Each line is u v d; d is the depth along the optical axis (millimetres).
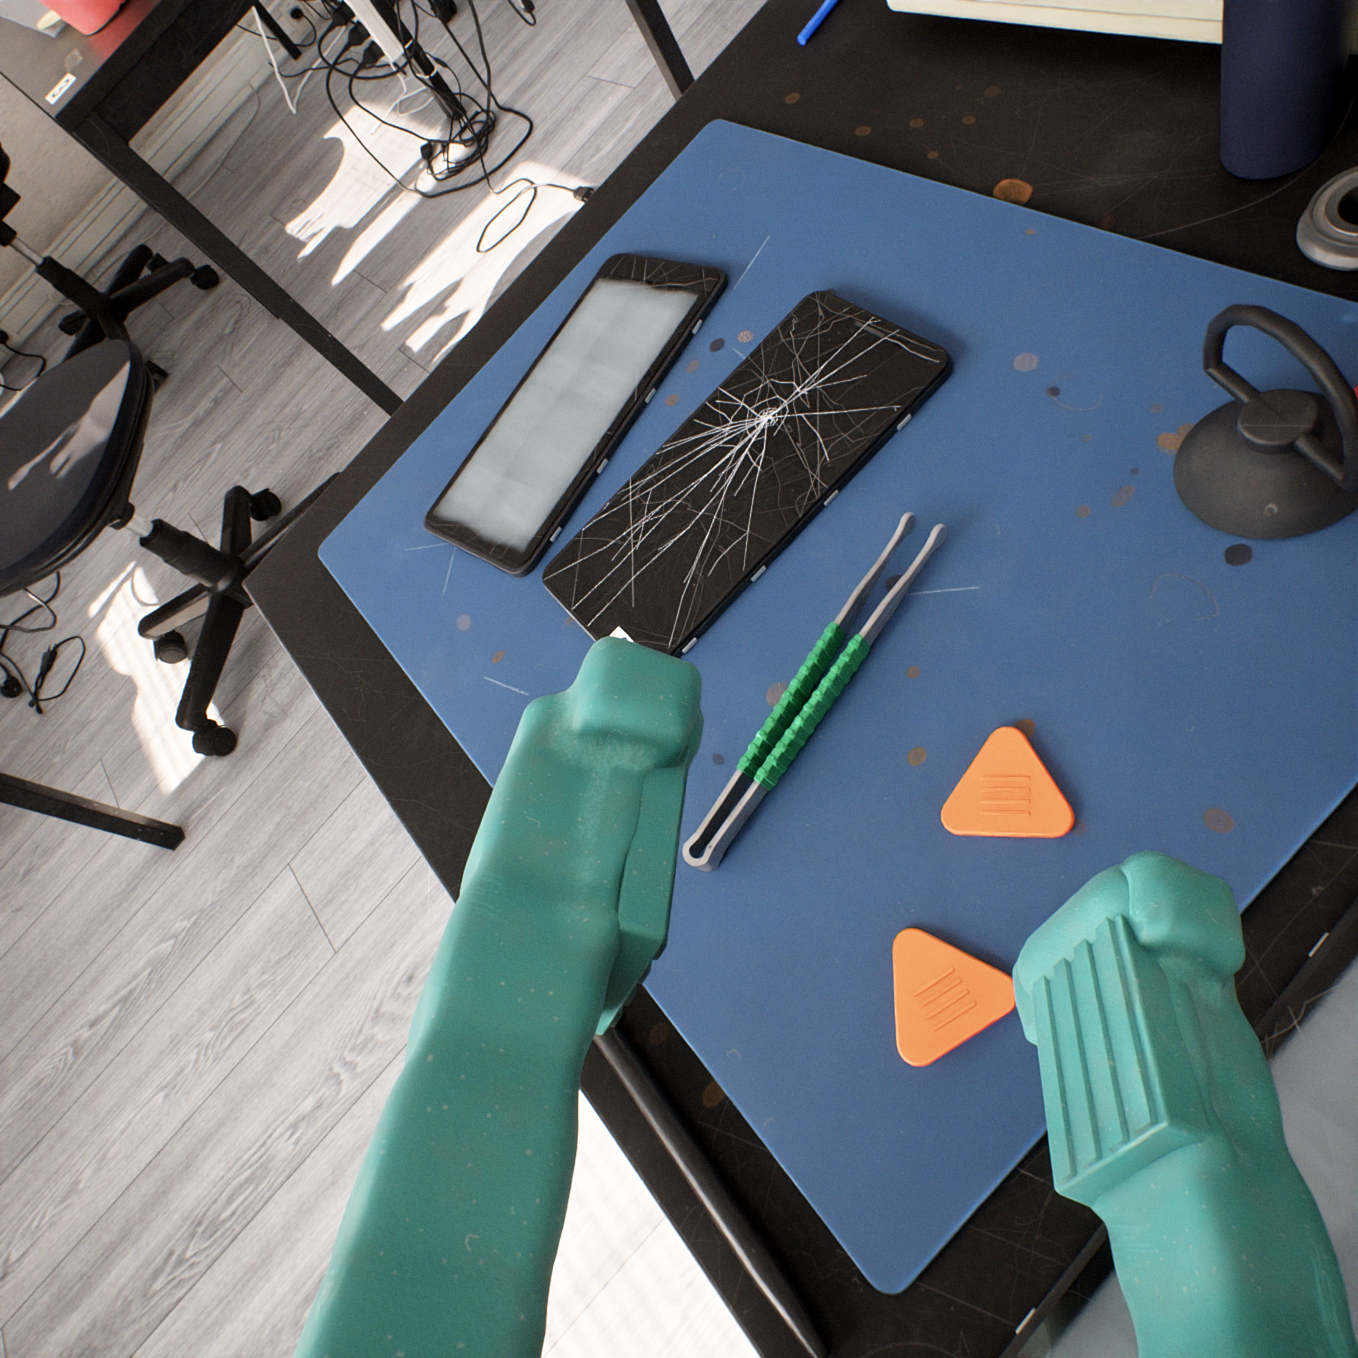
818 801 260
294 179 2491
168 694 1738
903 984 227
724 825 260
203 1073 1307
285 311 1179
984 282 311
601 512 339
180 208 1054
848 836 251
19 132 2666
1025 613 255
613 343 378
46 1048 1475
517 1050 84
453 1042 82
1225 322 219
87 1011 1469
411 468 412
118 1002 1446
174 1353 1138
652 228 408
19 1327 1262
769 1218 223
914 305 321
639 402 358
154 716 1729
